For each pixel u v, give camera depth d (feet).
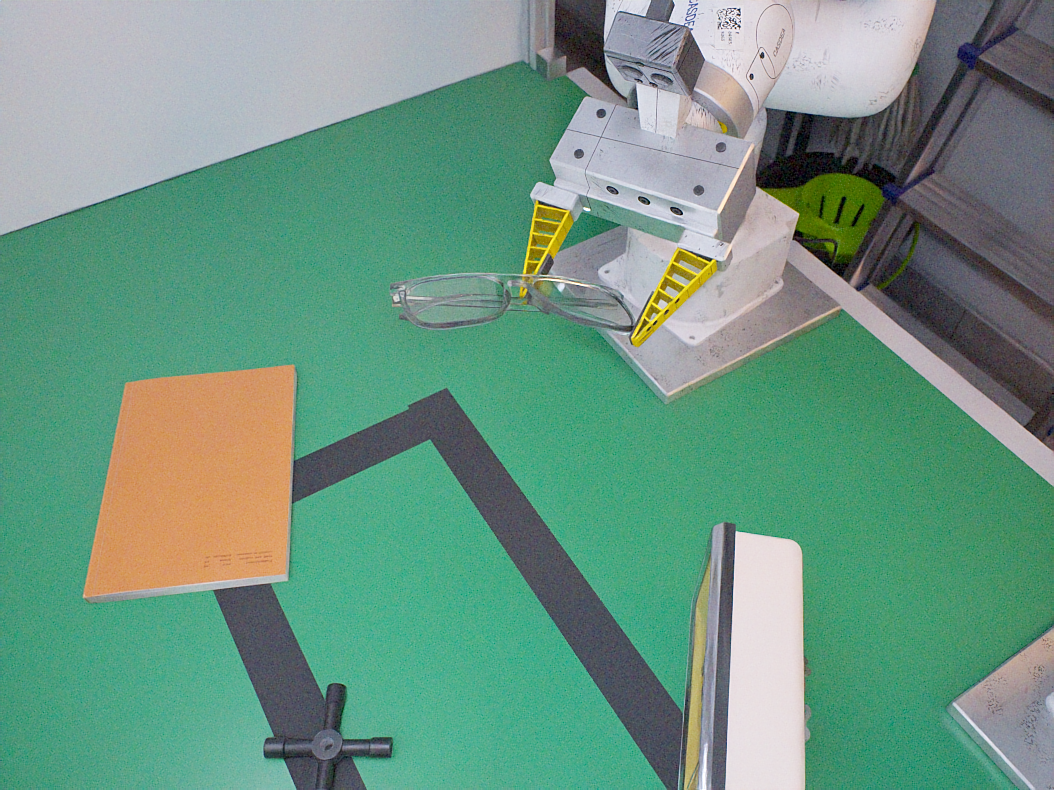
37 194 3.069
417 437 2.532
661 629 2.163
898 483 2.423
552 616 2.186
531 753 1.981
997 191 5.234
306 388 2.651
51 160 3.018
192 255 3.025
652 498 2.399
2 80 2.775
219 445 2.473
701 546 2.306
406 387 2.651
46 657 2.130
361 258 3.009
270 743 1.956
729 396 2.620
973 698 2.002
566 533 2.333
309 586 2.243
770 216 2.676
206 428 2.509
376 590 2.234
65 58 2.829
